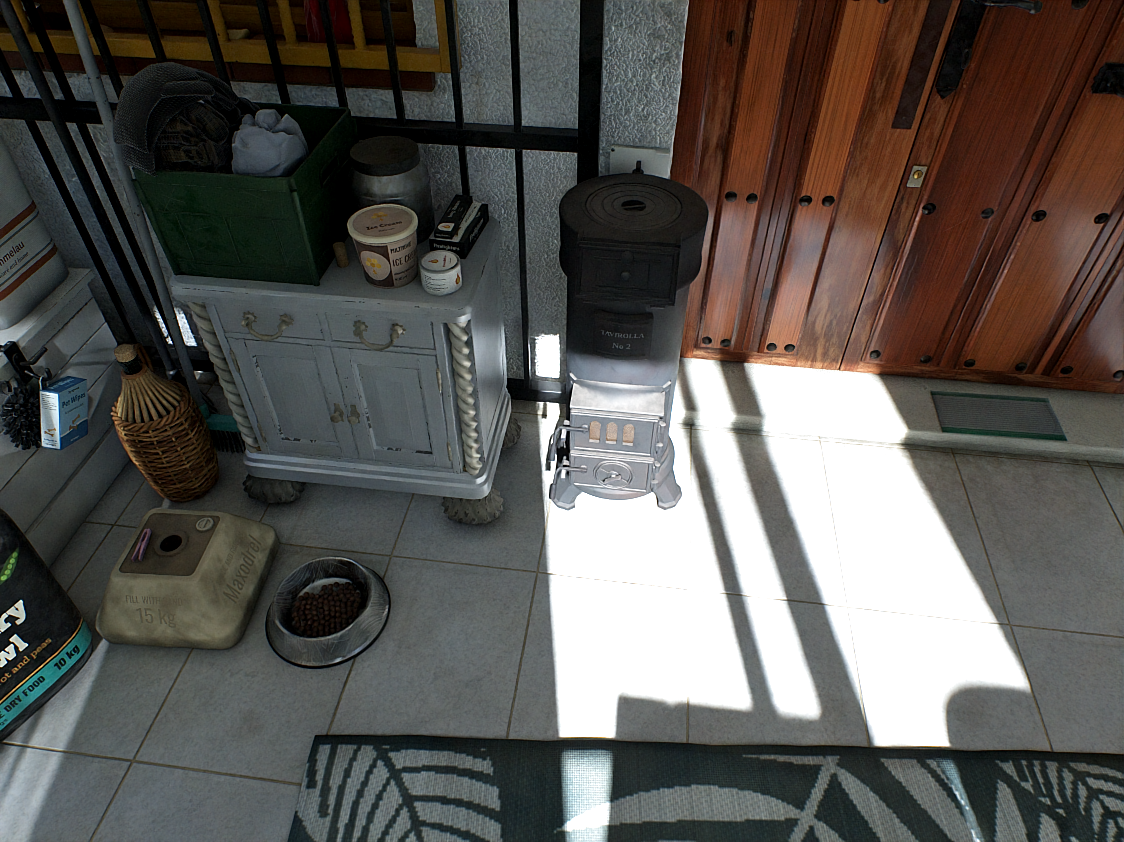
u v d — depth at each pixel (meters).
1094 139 1.576
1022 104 1.549
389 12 1.338
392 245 1.303
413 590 1.641
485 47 1.459
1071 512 1.802
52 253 1.639
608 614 1.599
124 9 1.603
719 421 1.993
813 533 1.755
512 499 1.826
